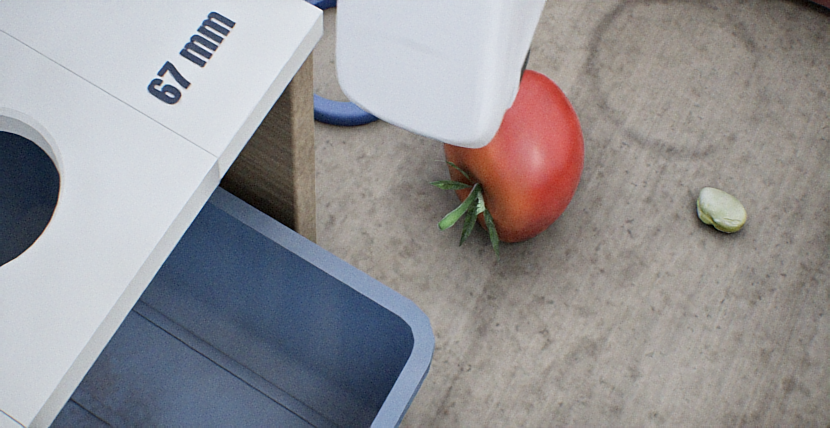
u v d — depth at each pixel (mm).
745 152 798
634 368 722
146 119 593
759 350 730
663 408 710
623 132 802
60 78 603
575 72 824
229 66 610
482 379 715
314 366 705
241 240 690
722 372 722
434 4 289
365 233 759
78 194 572
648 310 740
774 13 855
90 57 610
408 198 772
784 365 726
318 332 692
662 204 776
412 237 759
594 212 772
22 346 534
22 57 608
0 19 619
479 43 291
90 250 558
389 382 681
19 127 597
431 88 302
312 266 673
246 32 620
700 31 844
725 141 801
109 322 547
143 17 623
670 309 741
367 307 667
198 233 703
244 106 599
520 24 309
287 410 700
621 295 744
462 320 733
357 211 766
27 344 535
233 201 689
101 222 565
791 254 762
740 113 812
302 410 699
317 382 705
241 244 691
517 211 718
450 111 304
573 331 732
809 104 818
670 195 780
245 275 700
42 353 533
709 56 834
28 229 748
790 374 723
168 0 629
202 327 722
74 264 554
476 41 291
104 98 598
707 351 728
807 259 761
